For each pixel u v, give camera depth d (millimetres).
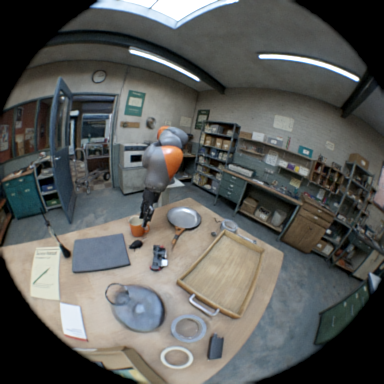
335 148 1058
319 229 1111
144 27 413
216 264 470
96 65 846
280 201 2054
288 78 1028
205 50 1013
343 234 946
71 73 555
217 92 2538
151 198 449
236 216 2281
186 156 2914
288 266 1116
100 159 2921
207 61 1327
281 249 1462
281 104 1624
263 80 1453
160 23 399
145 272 371
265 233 1852
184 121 3099
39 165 749
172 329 155
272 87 1560
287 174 1888
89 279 226
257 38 499
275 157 2003
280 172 1984
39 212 716
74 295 121
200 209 917
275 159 2011
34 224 508
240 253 545
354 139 657
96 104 3246
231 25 404
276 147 1821
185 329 177
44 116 1317
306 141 1487
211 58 1216
